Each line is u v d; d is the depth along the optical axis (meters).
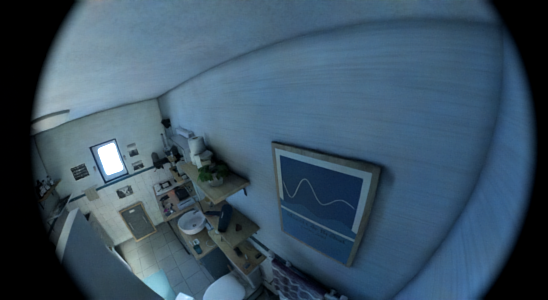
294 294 0.761
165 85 1.014
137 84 0.655
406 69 0.258
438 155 0.260
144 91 1.030
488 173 0.168
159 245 2.083
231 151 0.858
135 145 2.132
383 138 0.338
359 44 0.303
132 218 2.079
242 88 0.624
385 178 0.360
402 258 0.369
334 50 0.345
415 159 0.298
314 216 0.558
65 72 0.163
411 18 0.206
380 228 0.404
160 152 2.505
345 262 0.525
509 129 0.118
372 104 0.332
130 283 0.331
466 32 0.150
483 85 0.161
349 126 0.388
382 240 0.408
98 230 1.485
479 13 0.102
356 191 0.412
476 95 0.177
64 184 1.174
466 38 0.155
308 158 0.492
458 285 0.130
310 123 0.465
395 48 0.257
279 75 0.481
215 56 0.507
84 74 0.233
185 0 0.148
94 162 1.603
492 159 0.162
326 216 0.518
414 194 0.316
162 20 0.178
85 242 0.225
